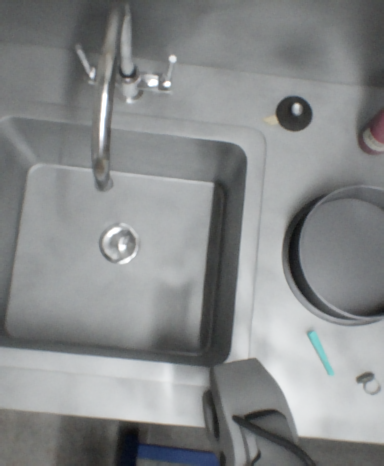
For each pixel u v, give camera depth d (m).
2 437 1.773
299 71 1.026
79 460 1.777
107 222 1.230
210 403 0.762
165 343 1.199
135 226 1.233
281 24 0.883
